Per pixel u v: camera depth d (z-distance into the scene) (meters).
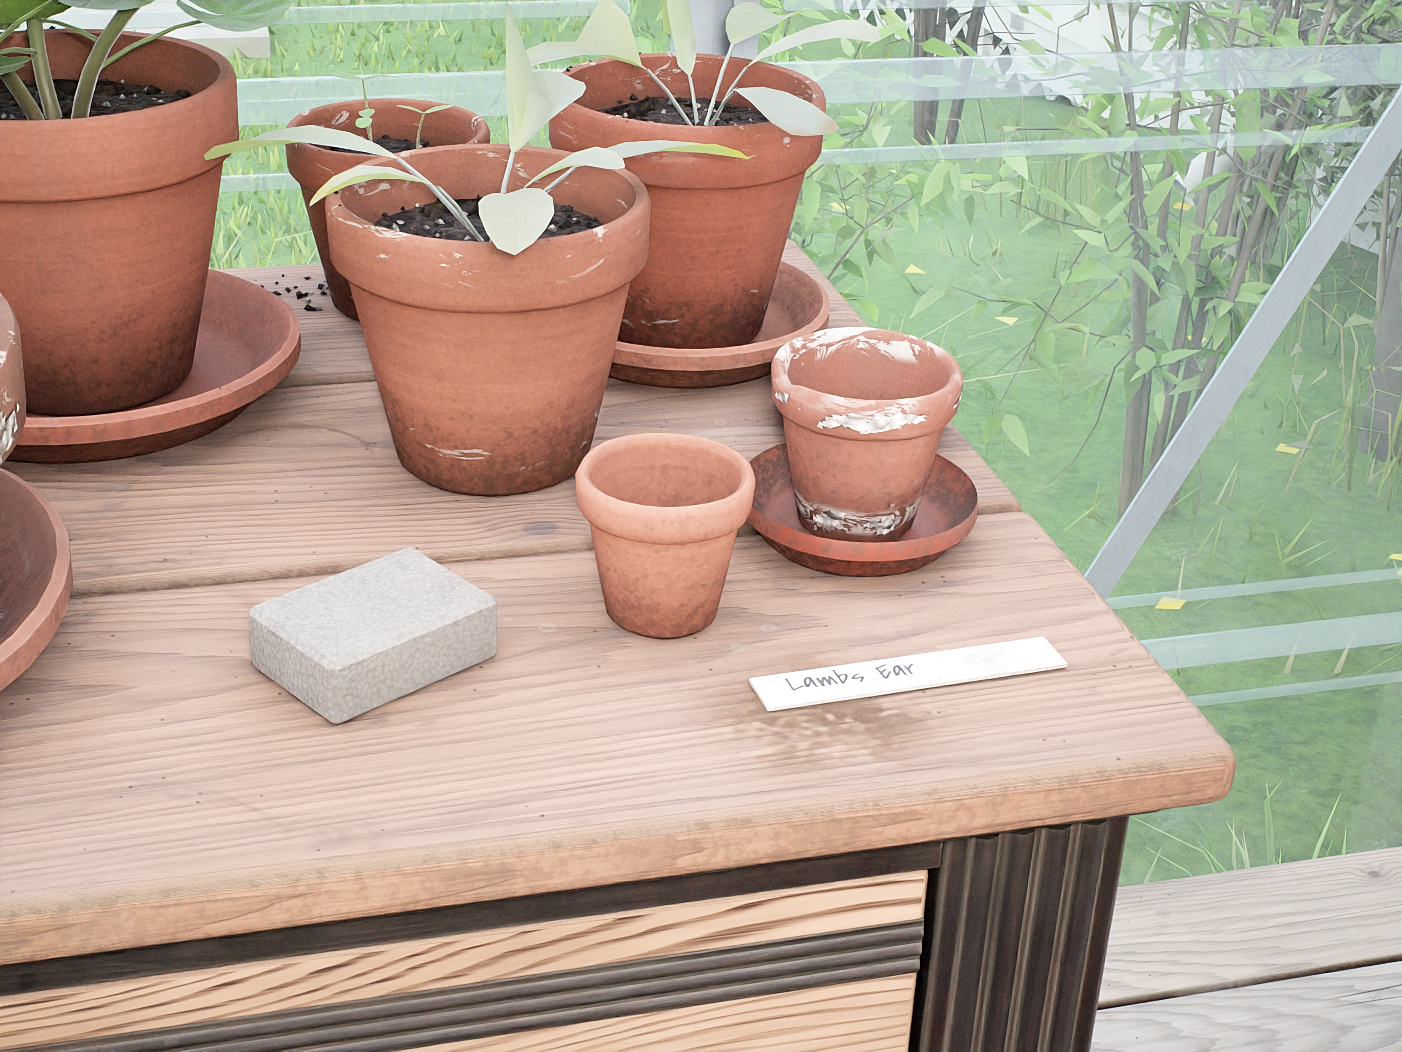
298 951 0.565
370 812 0.550
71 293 0.714
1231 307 2.481
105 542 0.678
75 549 0.673
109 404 0.749
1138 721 0.606
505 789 0.563
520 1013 0.599
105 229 0.703
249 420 0.767
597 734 0.589
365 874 0.532
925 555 0.669
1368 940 1.156
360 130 0.872
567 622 0.644
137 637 0.626
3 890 0.514
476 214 0.728
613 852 0.550
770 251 0.808
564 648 0.630
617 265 0.679
